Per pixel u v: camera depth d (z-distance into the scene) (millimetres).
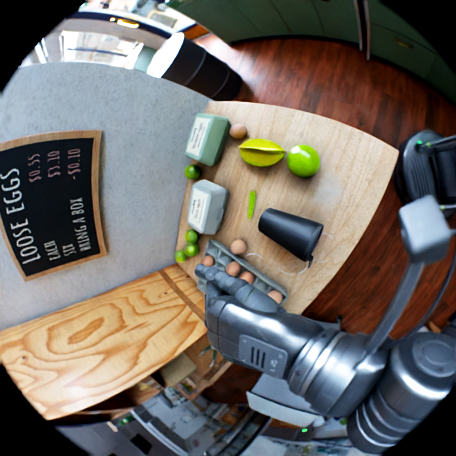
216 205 425
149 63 1504
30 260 173
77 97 148
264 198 396
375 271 814
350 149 247
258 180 394
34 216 169
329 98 740
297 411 388
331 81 674
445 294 370
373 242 806
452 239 354
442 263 425
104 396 153
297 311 400
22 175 108
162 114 361
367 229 822
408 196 474
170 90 326
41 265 210
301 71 764
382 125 583
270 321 100
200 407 4055
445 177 244
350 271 936
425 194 390
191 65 681
